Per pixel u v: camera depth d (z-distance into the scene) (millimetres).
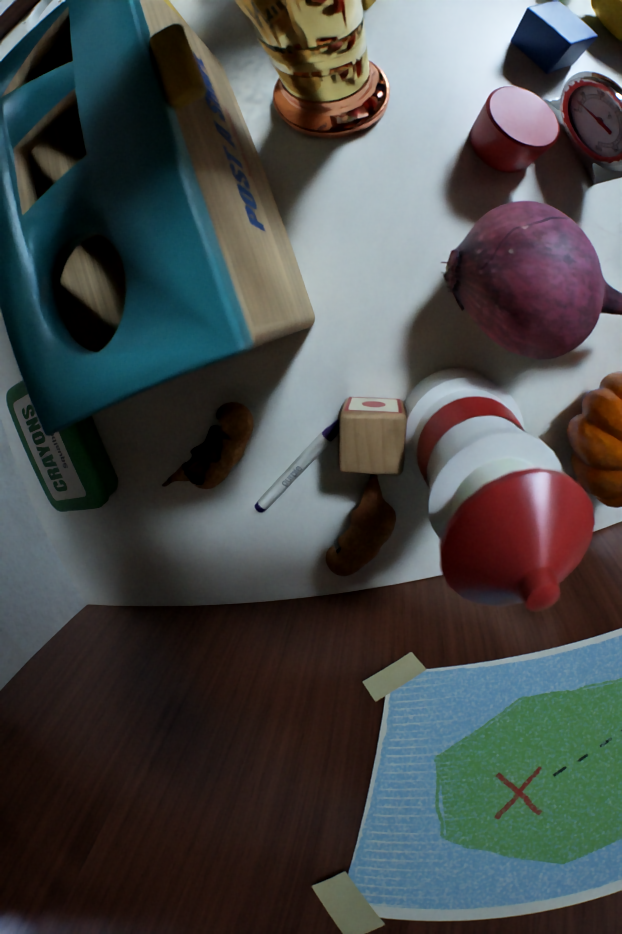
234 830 107
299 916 54
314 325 188
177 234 75
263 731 169
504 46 85
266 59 118
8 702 219
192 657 249
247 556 269
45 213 76
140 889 64
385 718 154
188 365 90
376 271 170
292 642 236
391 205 153
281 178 156
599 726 91
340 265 172
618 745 76
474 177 135
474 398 143
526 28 62
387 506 212
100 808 117
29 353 99
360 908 54
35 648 299
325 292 180
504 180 132
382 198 152
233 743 165
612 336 150
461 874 58
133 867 78
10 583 283
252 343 91
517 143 95
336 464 221
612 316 146
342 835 96
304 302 165
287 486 227
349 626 233
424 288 168
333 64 82
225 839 101
